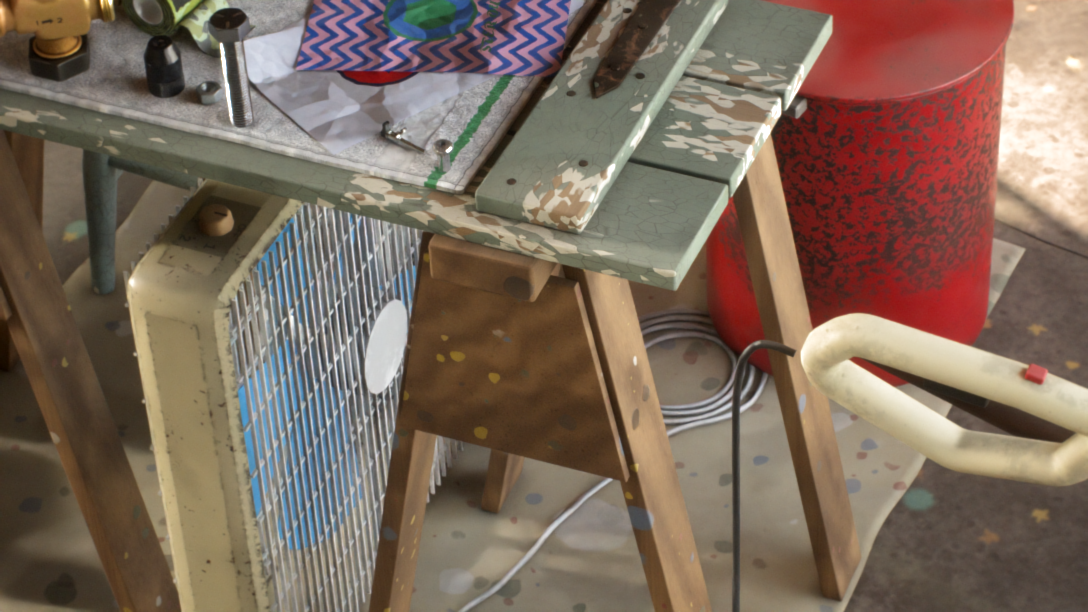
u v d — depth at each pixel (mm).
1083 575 3164
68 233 3629
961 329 3379
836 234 3238
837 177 3192
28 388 3437
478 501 3279
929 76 3139
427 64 2675
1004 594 3150
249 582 2927
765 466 3297
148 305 2743
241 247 2760
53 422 2953
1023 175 3628
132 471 3055
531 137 2578
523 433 2691
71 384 2955
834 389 2436
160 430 2840
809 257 3266
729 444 3324
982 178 3275
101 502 3015
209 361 2756
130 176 3701
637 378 2669
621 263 2492
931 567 3181
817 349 2413
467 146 2598
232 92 2606
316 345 2900
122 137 2635
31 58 2684
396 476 2801
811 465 3050
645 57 2650
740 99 2634
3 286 2862
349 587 3163
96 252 3510
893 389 2443
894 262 3263
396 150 2598
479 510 3269
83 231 3631
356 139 2608
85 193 3471
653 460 2711
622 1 2710
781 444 3320
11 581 3225
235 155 2610
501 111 2630
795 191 3220
